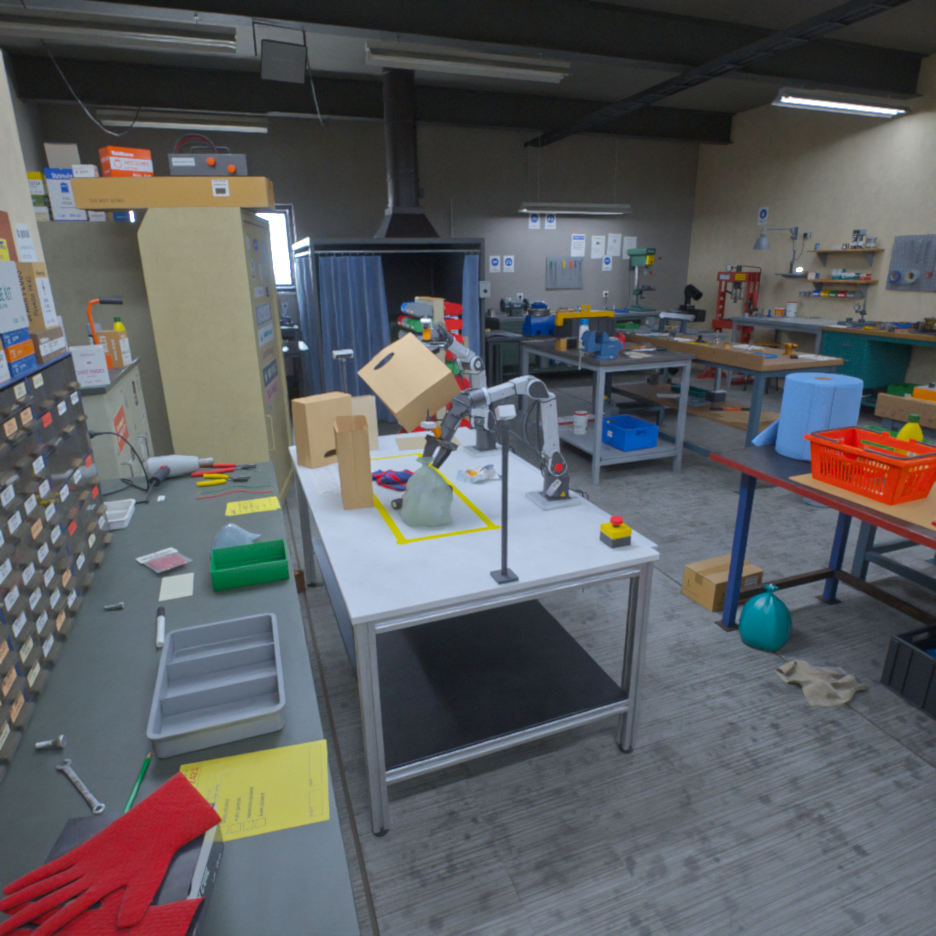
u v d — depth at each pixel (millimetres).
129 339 3835
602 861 1613
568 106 7156
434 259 7586
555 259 8292
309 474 2457
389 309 7664
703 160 8505
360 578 1629
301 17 3925
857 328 5932
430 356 2003
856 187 6460
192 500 1911
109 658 1133
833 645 2510
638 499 4109
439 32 4227
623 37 4673
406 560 1726
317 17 3955
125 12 3654
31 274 1354
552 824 1724
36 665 1054
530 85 6544
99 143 6221
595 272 8572
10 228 1614
